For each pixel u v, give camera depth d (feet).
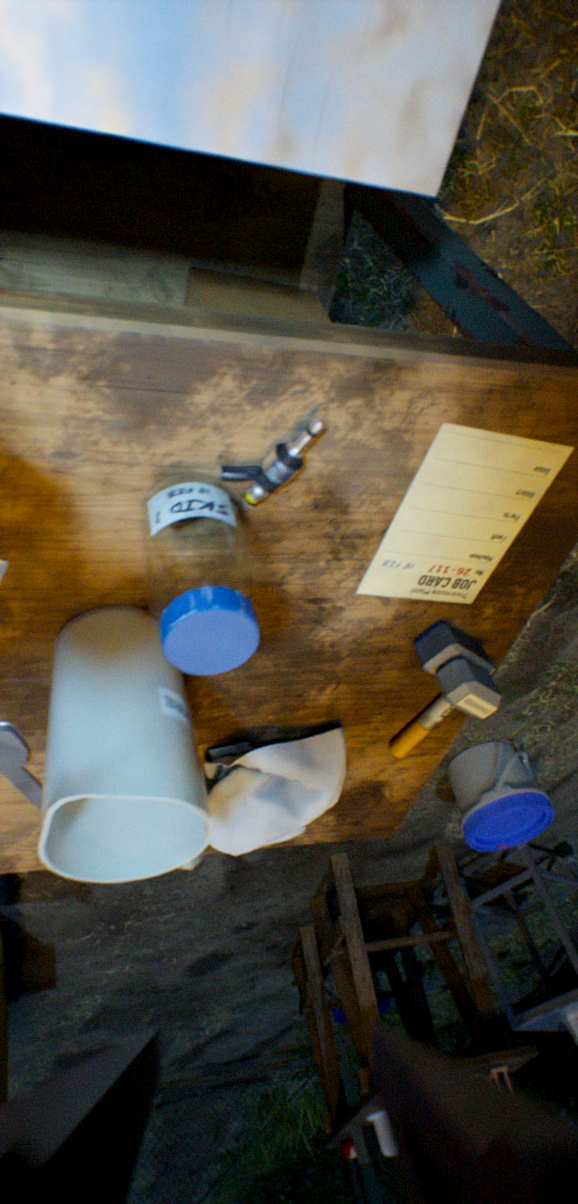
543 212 3.980
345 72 1.267
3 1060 8.273
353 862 9.821
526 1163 0.248
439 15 1.235
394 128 1.345
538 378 1.442
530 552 1.813
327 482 1.526
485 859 10.688
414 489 1.583
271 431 1.409
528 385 1.450
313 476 1.508
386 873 10.328
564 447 1.581
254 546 1.616
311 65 1.250
